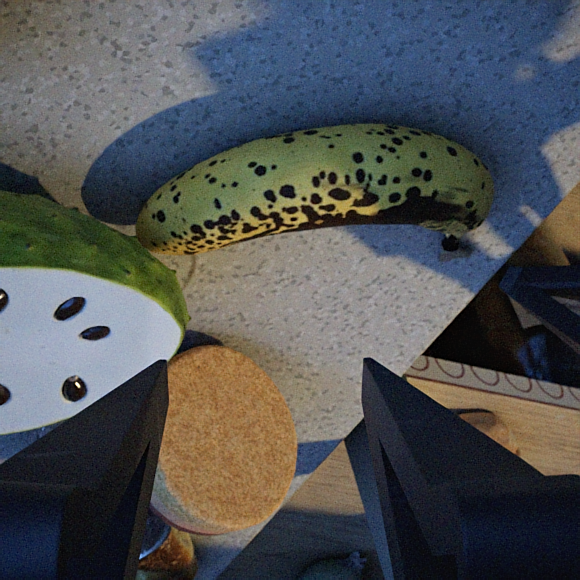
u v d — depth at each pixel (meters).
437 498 0.165
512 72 0.429
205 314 0.495
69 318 0.386
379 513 0.591
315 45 0.399
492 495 0.154
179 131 0.414
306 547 0.784
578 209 1.092
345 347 0.536
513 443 0.711
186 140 0.418
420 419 0.193
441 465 0.177
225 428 0.486
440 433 0.188
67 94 0.391
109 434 0.188
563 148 0.466
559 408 0.720
